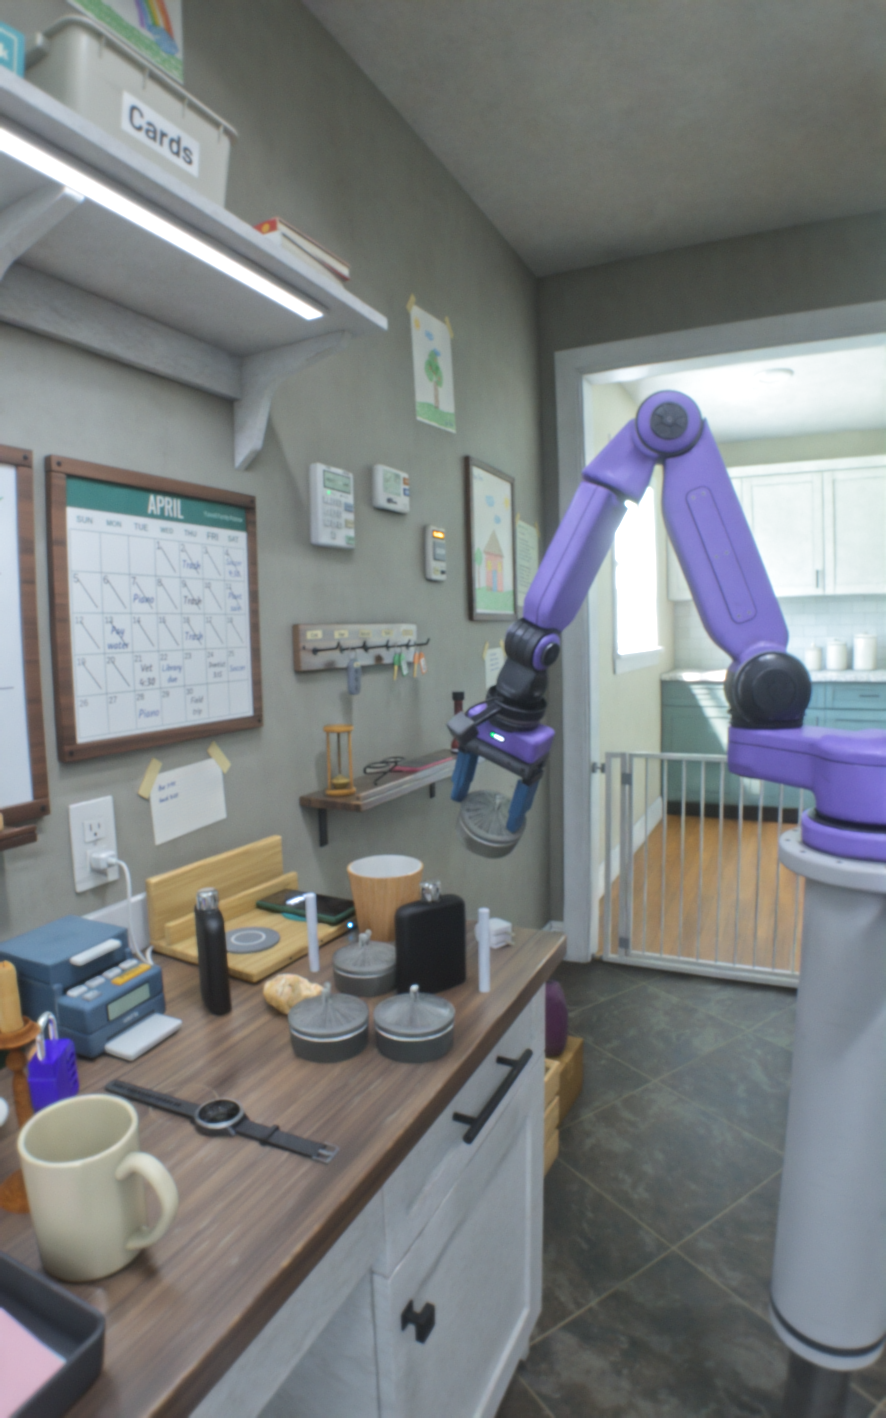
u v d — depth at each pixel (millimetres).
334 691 1450
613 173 1885
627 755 2548
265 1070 709
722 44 1403
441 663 1865
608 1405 1008
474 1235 854
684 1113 1730
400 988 856
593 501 760
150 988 795
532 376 2462
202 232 776
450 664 1911
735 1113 1714
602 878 3312
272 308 985
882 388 3638
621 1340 1121
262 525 1250
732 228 2154
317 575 1394
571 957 2644
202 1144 594
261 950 957
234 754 1198
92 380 932
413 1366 696
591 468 767
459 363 1942
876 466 4171
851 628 4591
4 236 695
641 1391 1027
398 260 1643
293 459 1321
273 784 1287
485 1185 881
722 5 1300
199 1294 440
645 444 748
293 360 1114
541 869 2587
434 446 1817
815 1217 643
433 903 868
